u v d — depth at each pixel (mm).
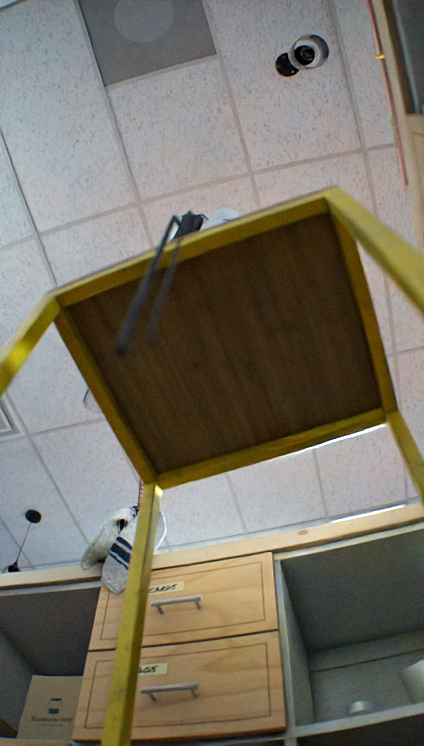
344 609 1108
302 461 3558
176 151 2554
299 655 1006
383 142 2512
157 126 2486
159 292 728
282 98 2412
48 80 2340
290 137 2516
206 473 861
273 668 790
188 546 3980
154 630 914
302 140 2522
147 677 827
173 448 864
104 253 2833
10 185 2618
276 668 789
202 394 812
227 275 716
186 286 724
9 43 2222
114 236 2784
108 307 739
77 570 1101
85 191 2654
